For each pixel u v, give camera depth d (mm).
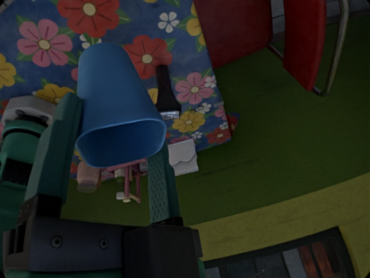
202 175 953
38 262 58
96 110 124
